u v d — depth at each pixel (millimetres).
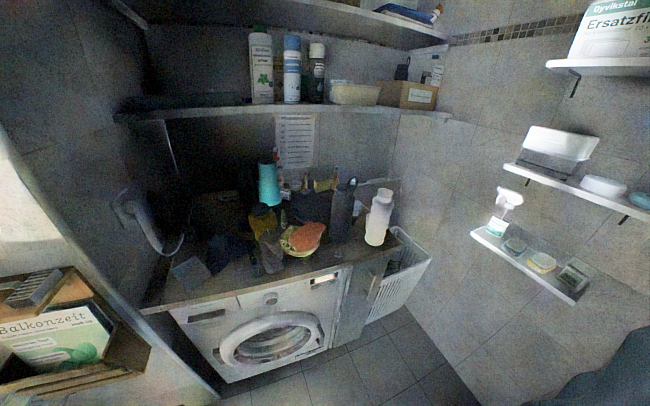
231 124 890
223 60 754
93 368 315
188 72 727
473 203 833
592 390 433
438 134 963
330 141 1118
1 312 215
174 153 850
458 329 948
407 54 1022
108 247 377
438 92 873
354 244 709
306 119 1008
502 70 634
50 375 285
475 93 747
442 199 997
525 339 647
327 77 943
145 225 547
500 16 596
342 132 1118
